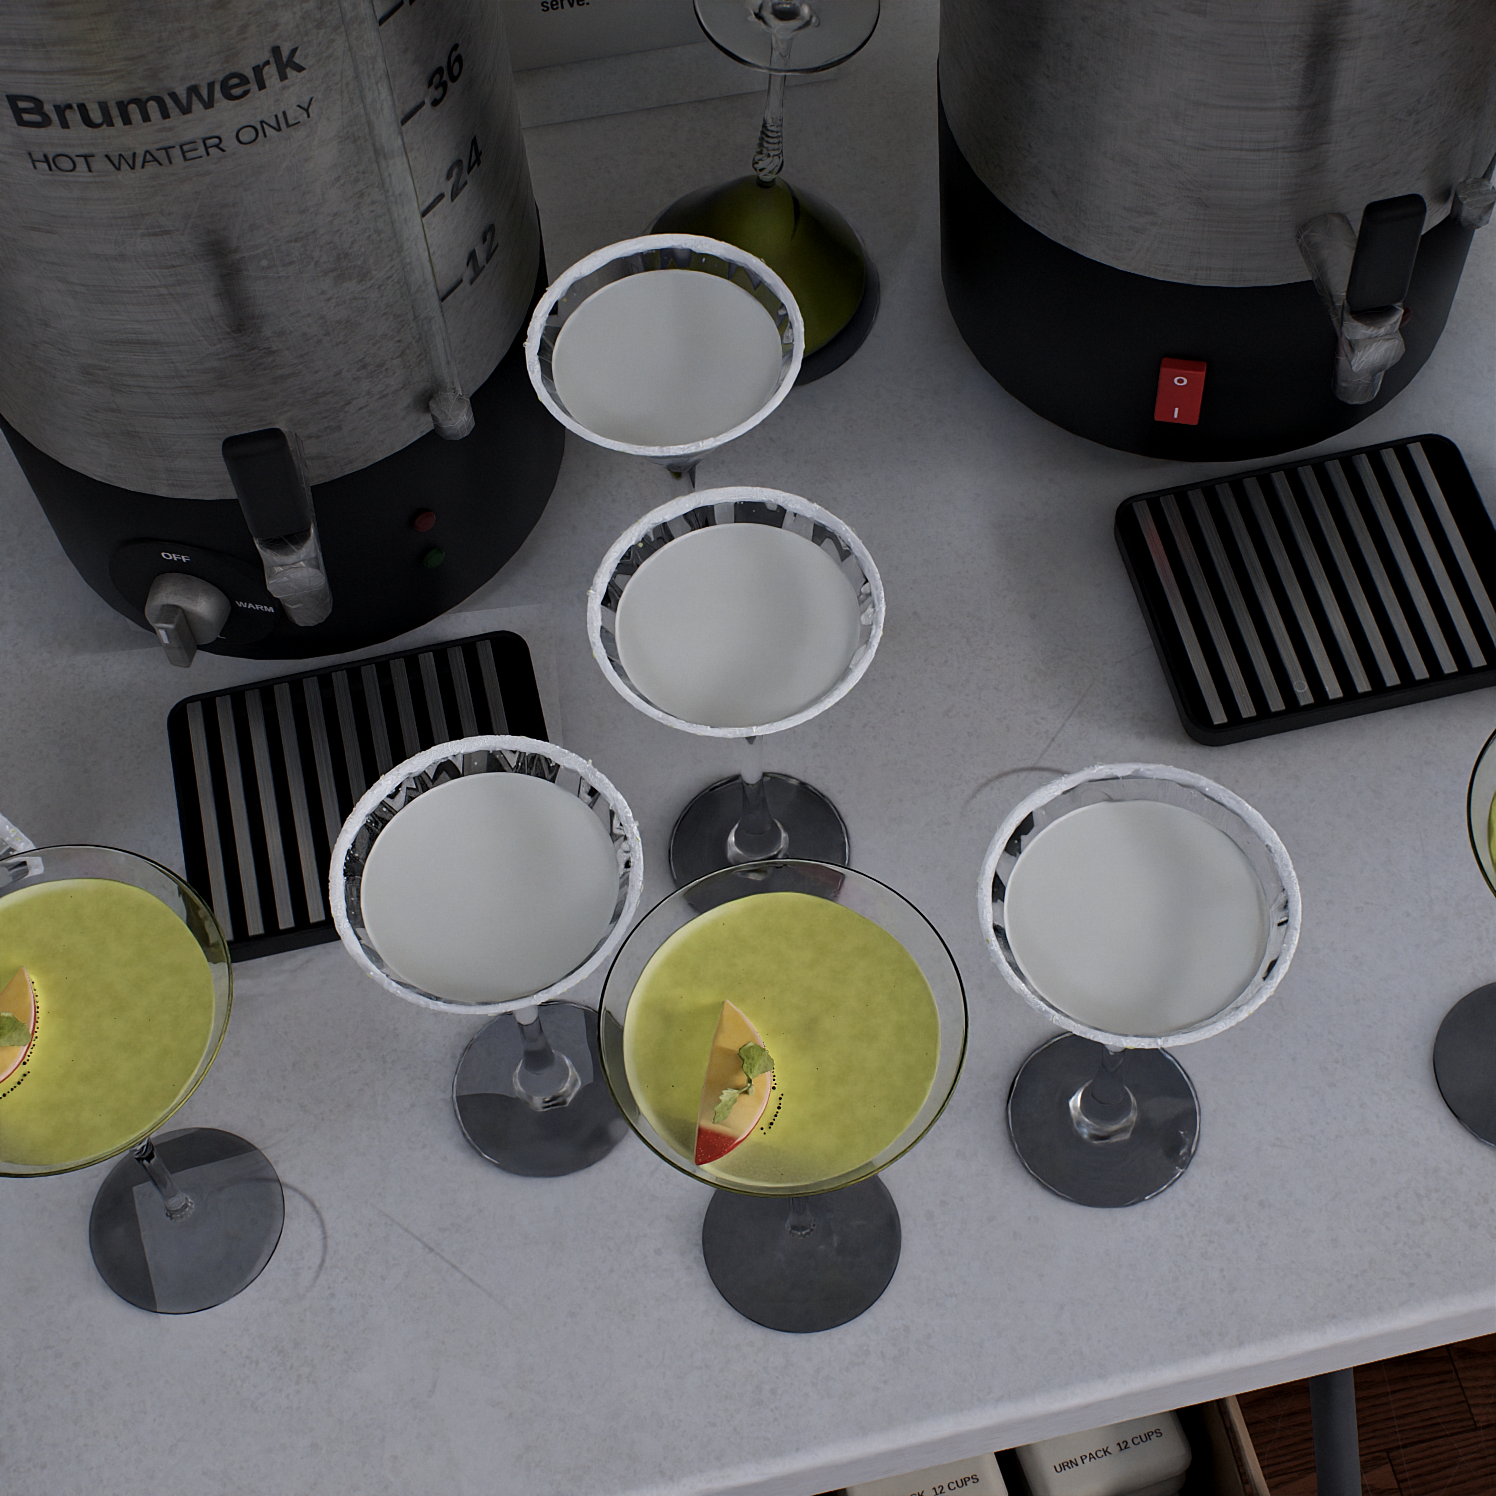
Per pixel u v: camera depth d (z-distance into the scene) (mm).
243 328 925
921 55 1283
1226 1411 1560
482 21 924
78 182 858
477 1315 973
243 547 1032
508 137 981
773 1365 959
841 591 929
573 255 1229
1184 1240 975
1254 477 1128
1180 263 1028
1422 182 1012
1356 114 960
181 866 1075
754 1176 808
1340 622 1089
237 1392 963
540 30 1268
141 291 904
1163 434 1122
